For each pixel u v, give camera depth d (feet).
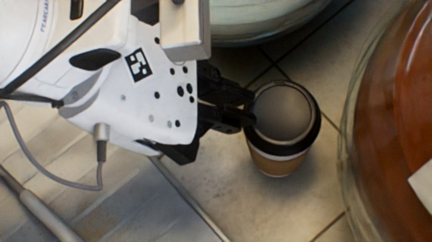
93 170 2.952
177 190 2.920
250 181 2.946
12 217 2.902
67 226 2.772
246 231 2.891
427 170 1.984
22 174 2.950
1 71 1.989
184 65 2.386
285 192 2.932
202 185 2.943
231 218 2.906
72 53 1.976
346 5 3.153
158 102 2.281
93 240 2.875
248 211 2.913
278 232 2.889
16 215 2.905
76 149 2.977
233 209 2.915
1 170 2.866
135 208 2.909
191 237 2.876
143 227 2.888
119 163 2.959
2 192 2.930
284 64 3.081
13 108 3.026
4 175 2.858
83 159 2.965
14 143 2.985
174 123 2.313
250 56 3.092
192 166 2.964
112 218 2.899
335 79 3.062
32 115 3.017
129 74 2.225
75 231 2.886
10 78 2.010
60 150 2.972
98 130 2.215
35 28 1.980
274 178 2.948
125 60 2.223
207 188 2.939
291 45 3.104
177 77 2.351
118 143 2.332
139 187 2.932
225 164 2.966
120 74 2.206
